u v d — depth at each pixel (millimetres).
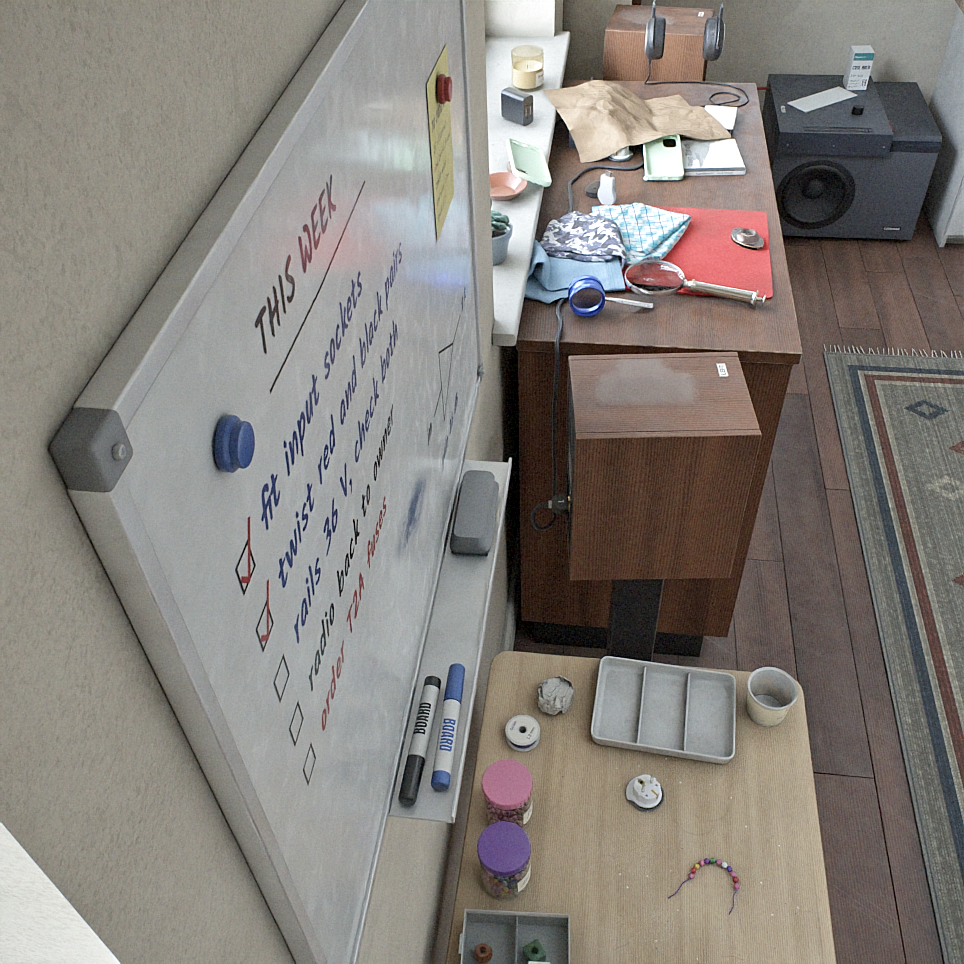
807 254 3304
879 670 2098
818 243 3351
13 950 395
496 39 2366
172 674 399
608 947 1234
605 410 1366
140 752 394
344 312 609
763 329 1572
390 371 752
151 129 368
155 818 412
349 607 673
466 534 1043
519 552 2214
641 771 1408
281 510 513
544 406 1685
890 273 3202
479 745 1448
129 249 357
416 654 952
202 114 412
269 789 524
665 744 1433
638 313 1617
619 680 1516
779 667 2113
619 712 1475
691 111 2122
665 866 1306
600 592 2025
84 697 346
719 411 1356
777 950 1224
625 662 1522
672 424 1340
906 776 1919
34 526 308
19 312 293
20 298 293
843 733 1992
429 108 830
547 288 1659
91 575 346
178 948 446
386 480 764
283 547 520
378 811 819
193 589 406
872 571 2290
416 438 877
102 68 330
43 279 304
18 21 283
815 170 3174
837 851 1816
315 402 560
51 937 376
